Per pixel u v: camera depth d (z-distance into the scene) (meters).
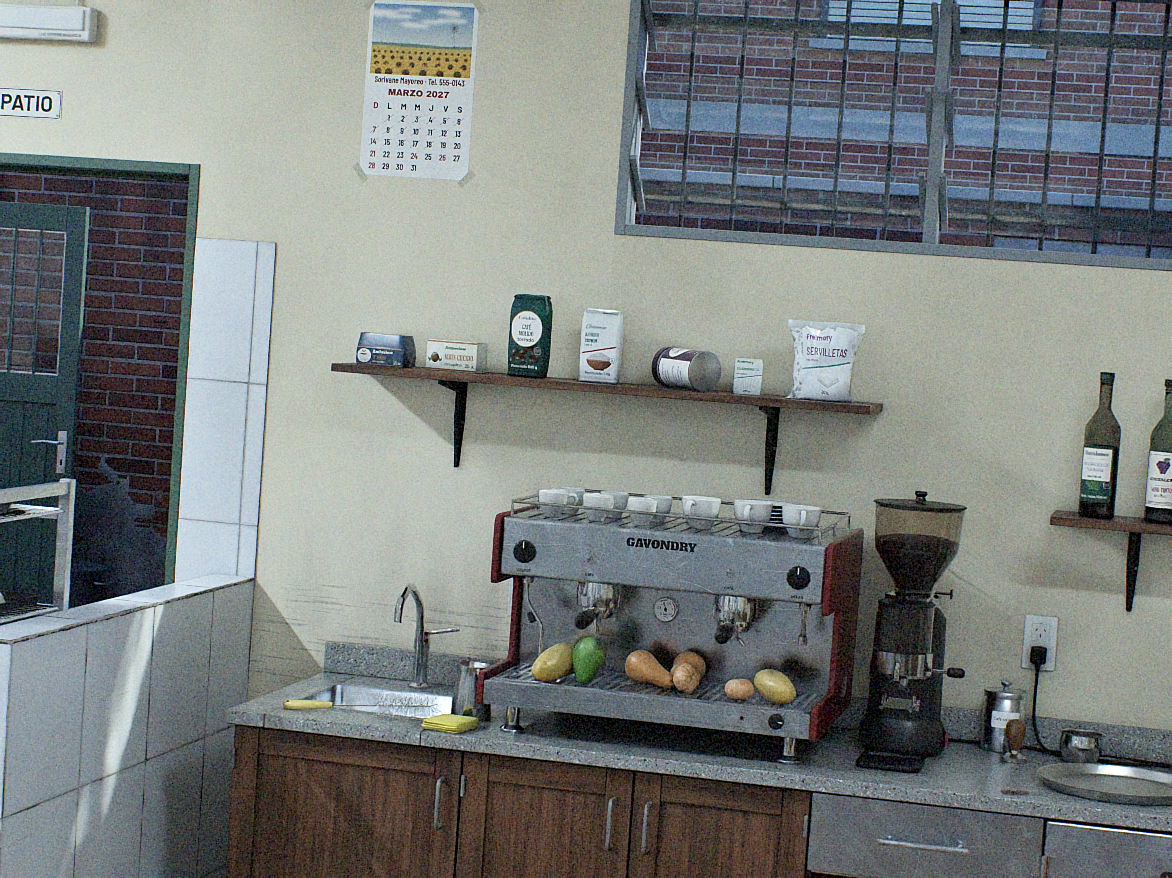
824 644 5.250
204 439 5.896
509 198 5.706
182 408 5.907
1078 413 5.426
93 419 11.250
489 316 5.727
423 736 5.146
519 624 5.408
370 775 5.210
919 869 4.940
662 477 5.647
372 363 5.654
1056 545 5.448
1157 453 5.256
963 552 5.495
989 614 5.487
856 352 5.440
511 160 5.701
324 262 5.815
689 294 5.617
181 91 5.882
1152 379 5.387
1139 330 5.389
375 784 5.208
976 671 5.499
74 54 5.942
